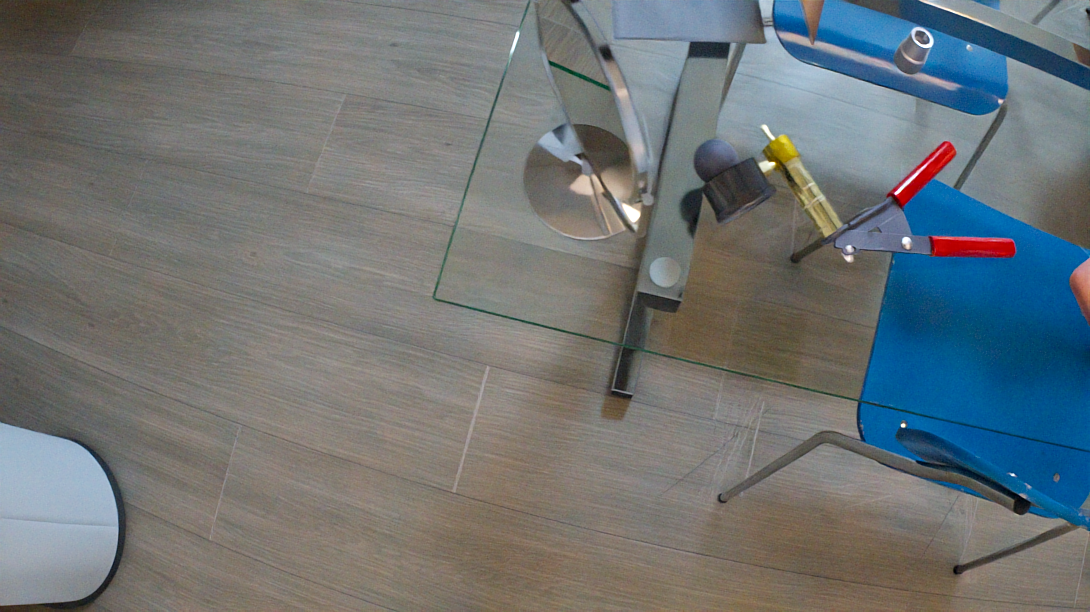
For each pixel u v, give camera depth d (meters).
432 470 1.310
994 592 1.173
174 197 1.497
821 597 1.204
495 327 1.380
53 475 1.118
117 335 1.414
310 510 1.298
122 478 1.326
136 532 1.293
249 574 1.265
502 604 1.236
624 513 1.272
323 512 1.296
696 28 0.689
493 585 1.246
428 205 1.456
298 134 1.520
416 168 1.481
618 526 1.266
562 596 1.235
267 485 1.314
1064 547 1.181
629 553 1.251
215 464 1.328
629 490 1.283
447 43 1.564
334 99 1.540
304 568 1.266
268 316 1.408
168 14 1.652
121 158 1.537
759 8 0.694
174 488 1.317
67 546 1.101
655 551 1.250
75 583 1.151
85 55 1.640
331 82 1.553
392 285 1.413
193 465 1.329
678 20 0.693
